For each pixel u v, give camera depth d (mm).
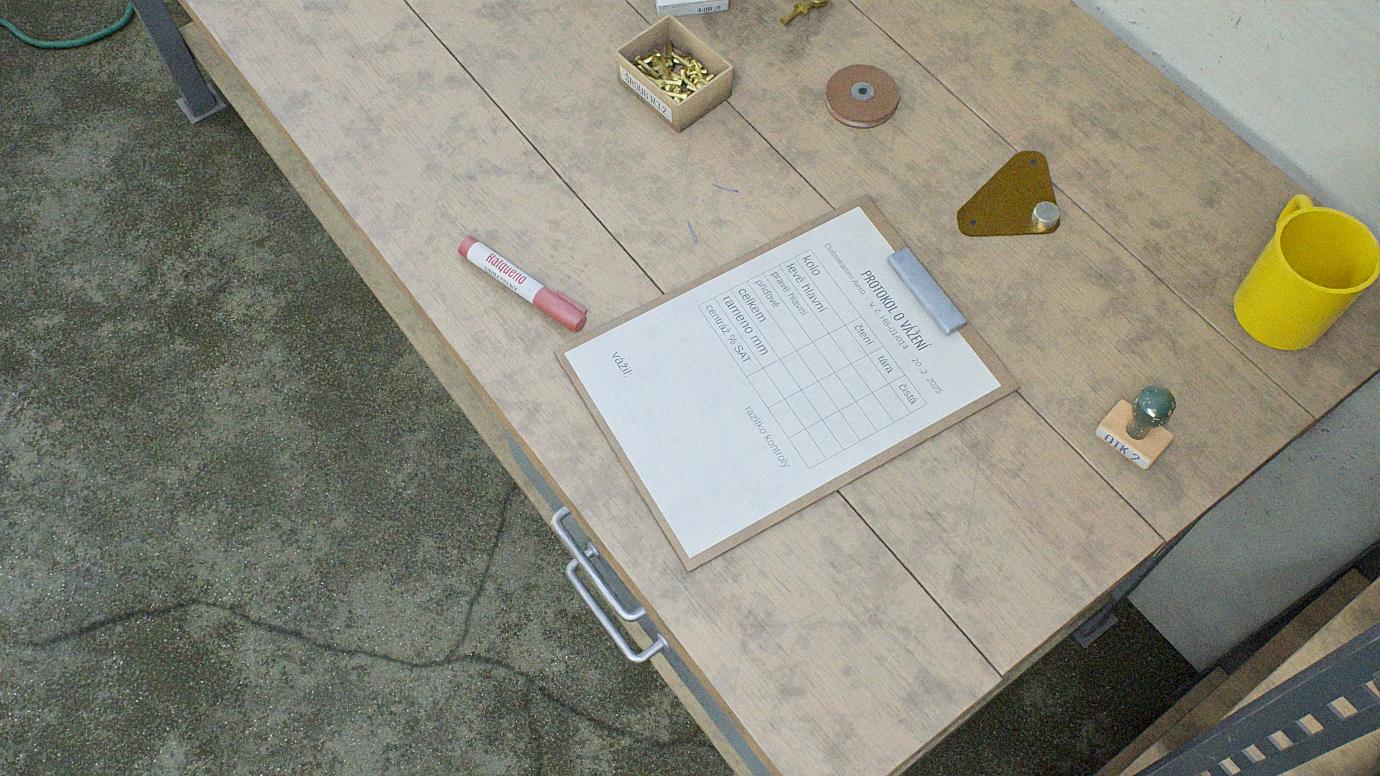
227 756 1787
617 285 1087
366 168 1150
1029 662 1663
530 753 1783
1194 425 1017
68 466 2004
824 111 1174
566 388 1041
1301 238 1029
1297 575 1496
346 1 1248
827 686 922
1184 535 1543
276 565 1921
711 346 1052
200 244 2201
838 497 992
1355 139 1079
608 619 1237
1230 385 1034
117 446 2019
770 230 1112
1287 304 995
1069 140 1154
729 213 1121
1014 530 976
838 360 1044
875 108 1159
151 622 1881
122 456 2011
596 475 1004
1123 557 965
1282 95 1118
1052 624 941
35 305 2147
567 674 1836
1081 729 1789
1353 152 1089
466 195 1135
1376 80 1030
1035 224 1106
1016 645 934
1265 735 707
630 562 969
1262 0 1079
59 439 2026
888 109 1158
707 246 1105
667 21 1183
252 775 1774
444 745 1790
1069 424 1019
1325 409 1022
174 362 2090
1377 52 1014
